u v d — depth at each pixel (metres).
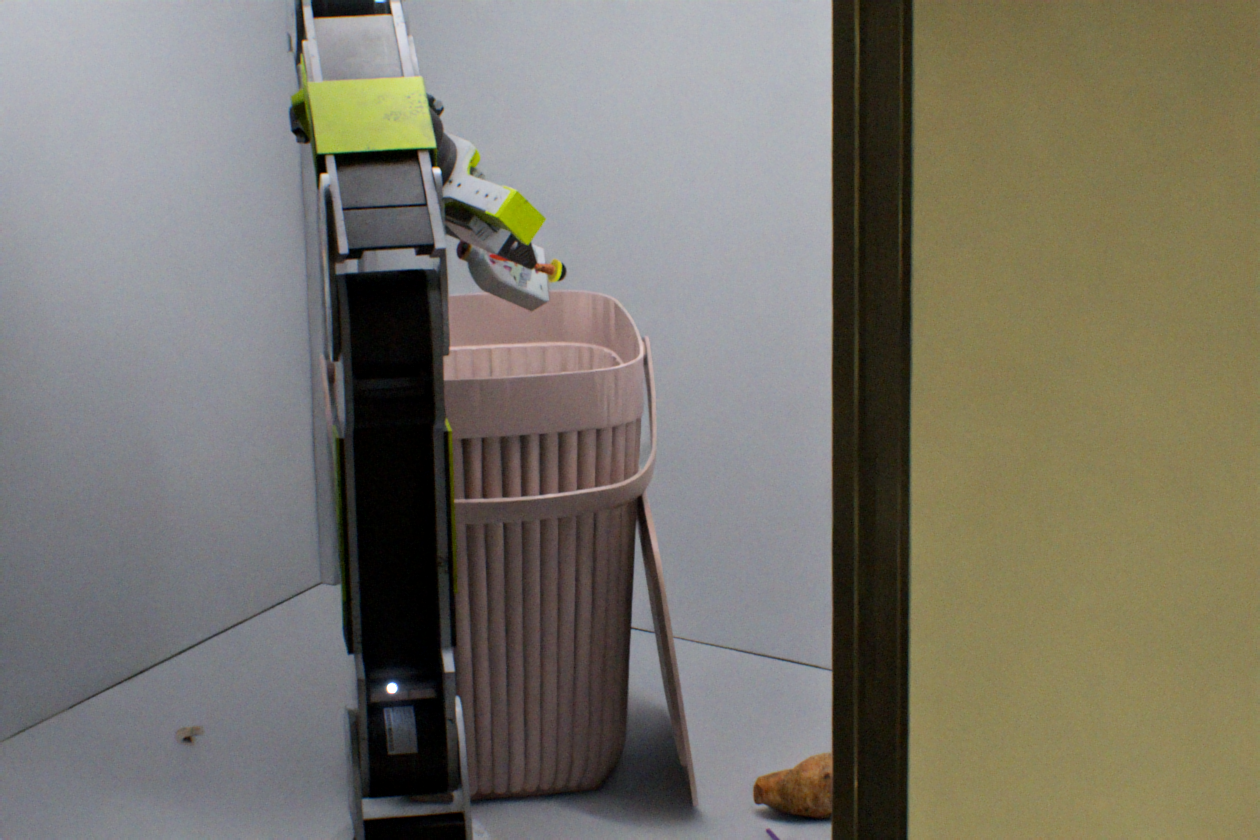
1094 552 1.977
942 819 1.862
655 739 2.541
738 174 2.591
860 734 1.837
